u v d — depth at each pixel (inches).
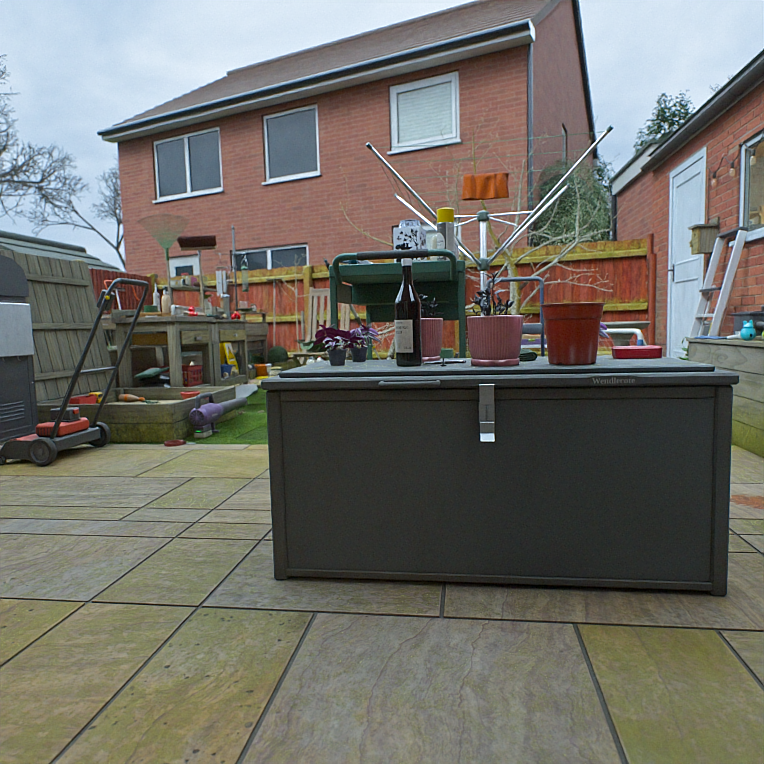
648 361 61.73
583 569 57.44
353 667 45.89
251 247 429.82
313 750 37.01
